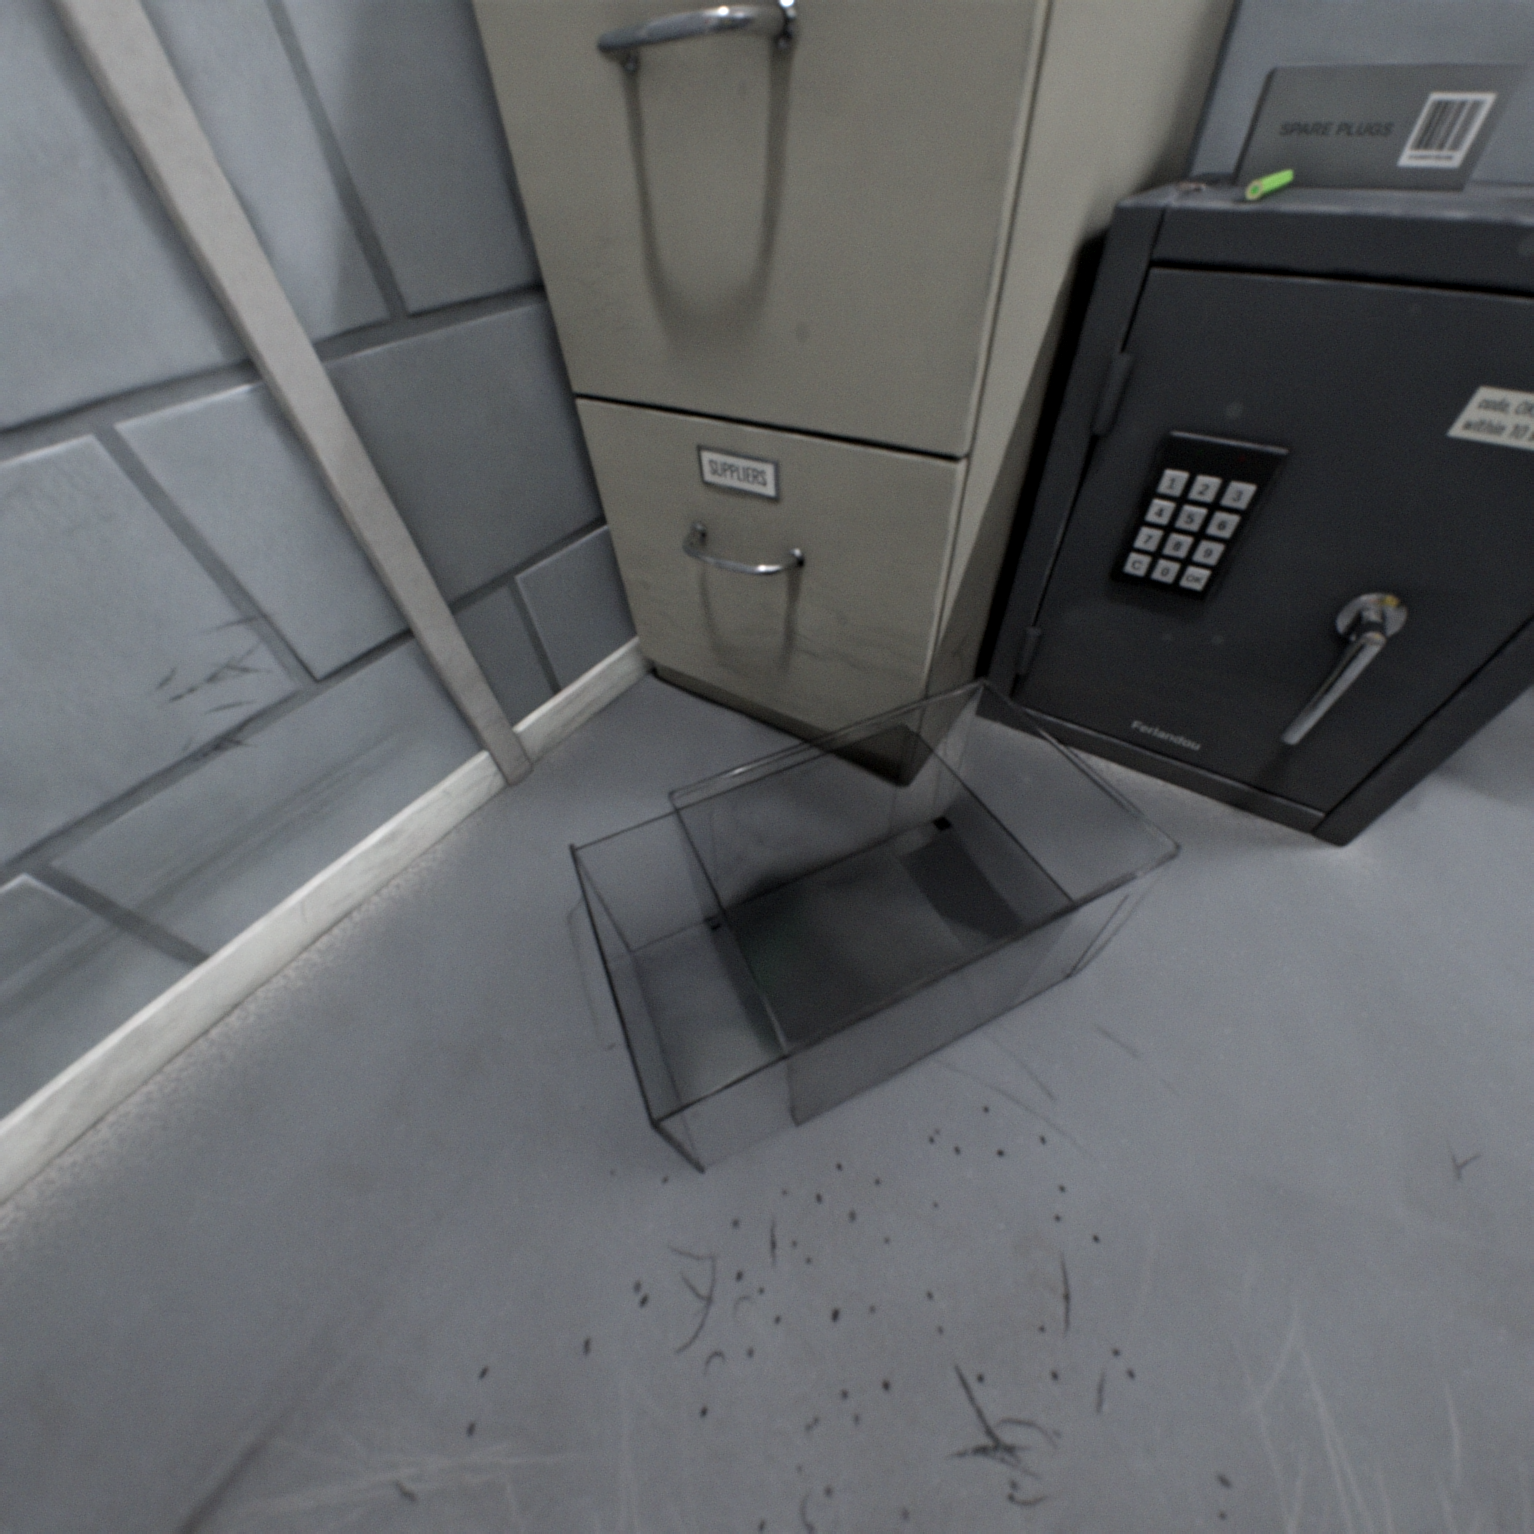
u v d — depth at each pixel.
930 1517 0.329
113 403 0.352
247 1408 0.371
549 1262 0.419
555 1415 0.365
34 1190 0.459
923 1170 0.446
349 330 0.434
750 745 0.761
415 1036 0.533
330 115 0.375
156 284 0.344
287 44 0.345
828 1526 0.329
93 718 0.402
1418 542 0.427
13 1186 0.455
